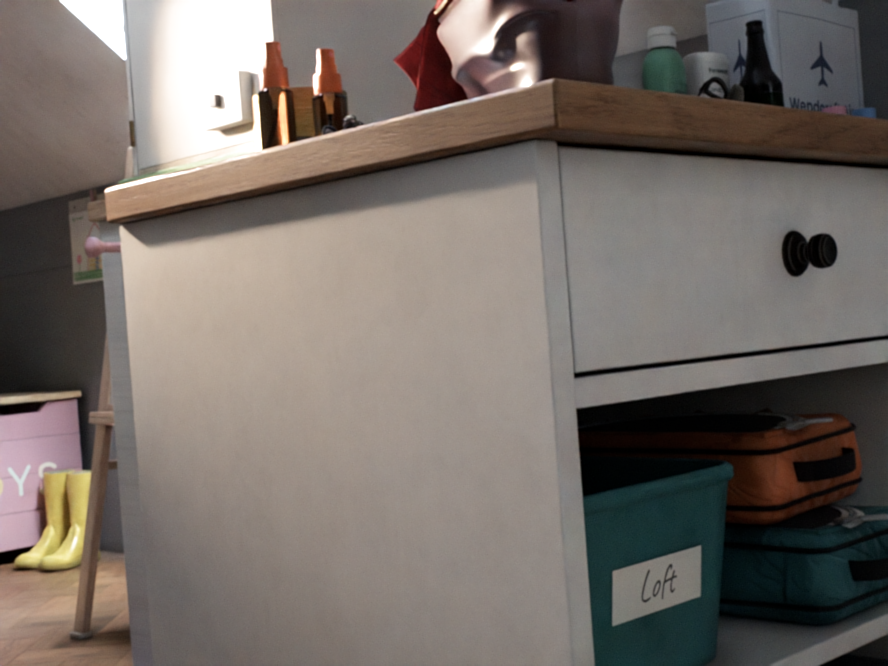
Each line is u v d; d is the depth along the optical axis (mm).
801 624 1128
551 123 794
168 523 1147
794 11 1775
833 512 1201
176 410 1127
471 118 841
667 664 982
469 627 888
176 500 1136
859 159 1090
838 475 1165
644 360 892
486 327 859
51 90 3427
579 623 829
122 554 3819
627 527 937
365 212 938
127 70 1590
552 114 793
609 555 924
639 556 949
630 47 2421
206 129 1450
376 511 949
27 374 4204
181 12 1501
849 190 1101
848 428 1232
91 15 3092
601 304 862
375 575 954
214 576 1101
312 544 1004
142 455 1171
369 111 1476
